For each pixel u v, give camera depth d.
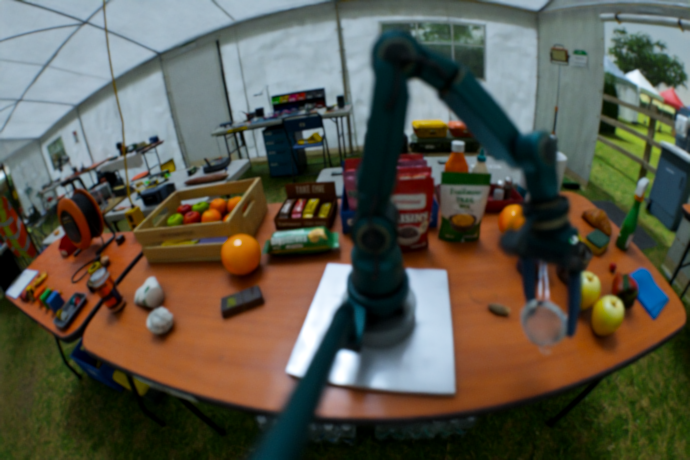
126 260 0.791
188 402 0.736
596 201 2.100
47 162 4.270
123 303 0.583
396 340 0.438
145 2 1.891
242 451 0.831
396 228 0.363
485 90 0.262
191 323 0.541
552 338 0.293
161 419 0.916
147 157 4.123
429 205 0.631
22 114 2.421
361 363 0.425
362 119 3.614
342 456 0.826
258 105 3.595
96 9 1.539
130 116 3.697
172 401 1.013
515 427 0.775
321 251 0.702
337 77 3.331
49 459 0.447
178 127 3.809
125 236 0.956
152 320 0.487
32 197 3.876
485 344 0.427
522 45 2.727
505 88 3.113
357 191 0.343
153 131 3.851
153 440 0.813
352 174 0.745
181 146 3.987
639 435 0.424
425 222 0.646
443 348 0.425
